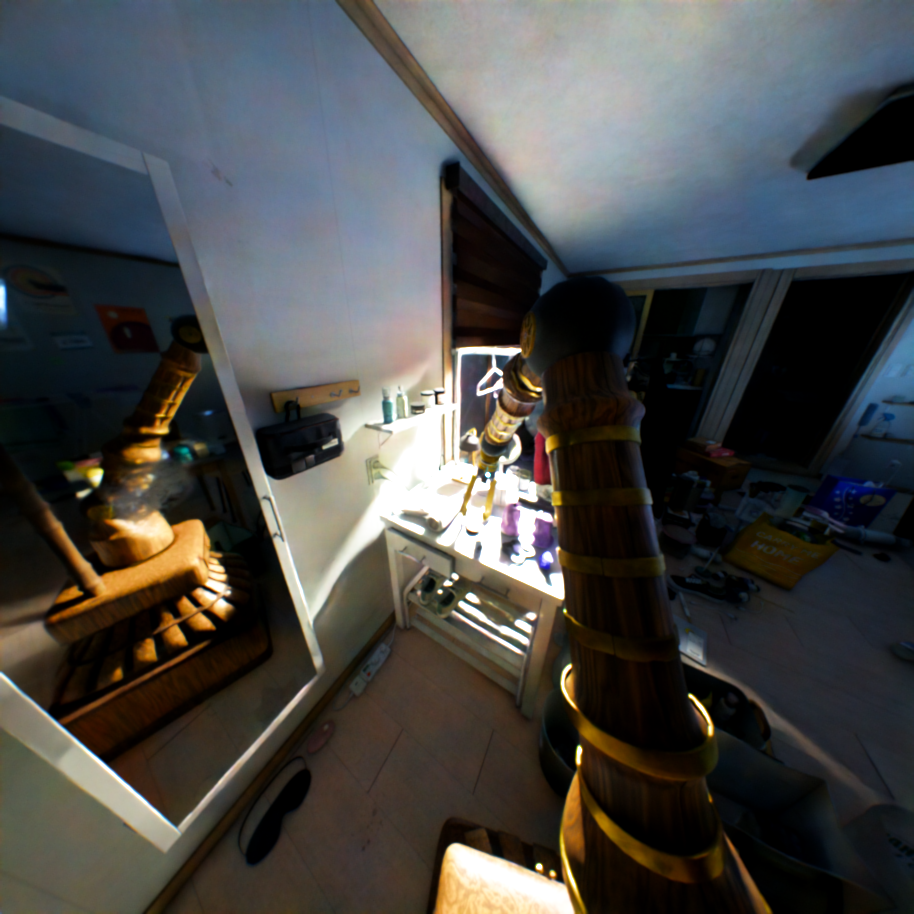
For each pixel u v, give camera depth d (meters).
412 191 0.970
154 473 0.452
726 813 0.854
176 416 0.461
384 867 0.763
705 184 1.473
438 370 1.343
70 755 0.430
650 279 3.126
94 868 0.574
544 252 2.483
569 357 0.273
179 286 0.434
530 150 1.218
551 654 1.281
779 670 1.227
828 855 0.694
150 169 0.386
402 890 0.732
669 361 4.624
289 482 0.783
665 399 0.982
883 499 1.991
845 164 1.183
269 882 0.741
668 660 0.198
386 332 0.994
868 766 0.952
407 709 1.088
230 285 0.580
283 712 0.780
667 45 0.779
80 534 0.397
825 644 1.333
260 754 0.880
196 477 0.501
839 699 1.129
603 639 0.213
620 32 0.747
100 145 0.347
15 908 0.490
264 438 0.638
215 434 0.513
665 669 0.197
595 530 0.230
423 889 0.733
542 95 0.942
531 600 0.841
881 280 3.232
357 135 0.756
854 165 1.189
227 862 0.769
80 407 0.375
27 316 0.328
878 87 0.902
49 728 0.406
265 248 0.622
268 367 0.676
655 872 0.170
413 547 1.025
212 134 0.513
